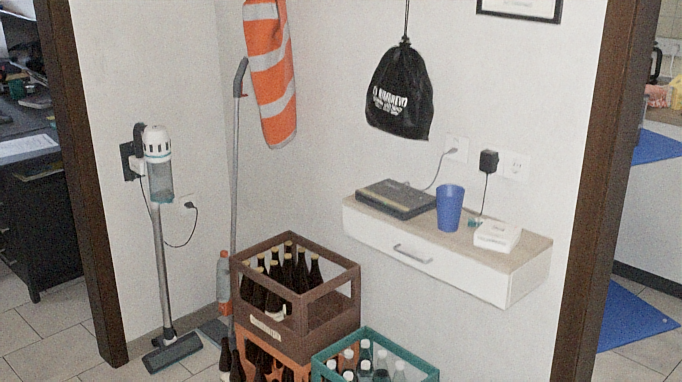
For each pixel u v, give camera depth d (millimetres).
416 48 1945
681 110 2993
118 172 2527
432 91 1907
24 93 3840
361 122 2204
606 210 1675
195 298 2978
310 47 2279
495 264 1681
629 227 3223
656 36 3427
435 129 1982
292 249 2662
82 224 2532
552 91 1671
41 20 2242
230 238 3023
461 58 1841
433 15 1867
